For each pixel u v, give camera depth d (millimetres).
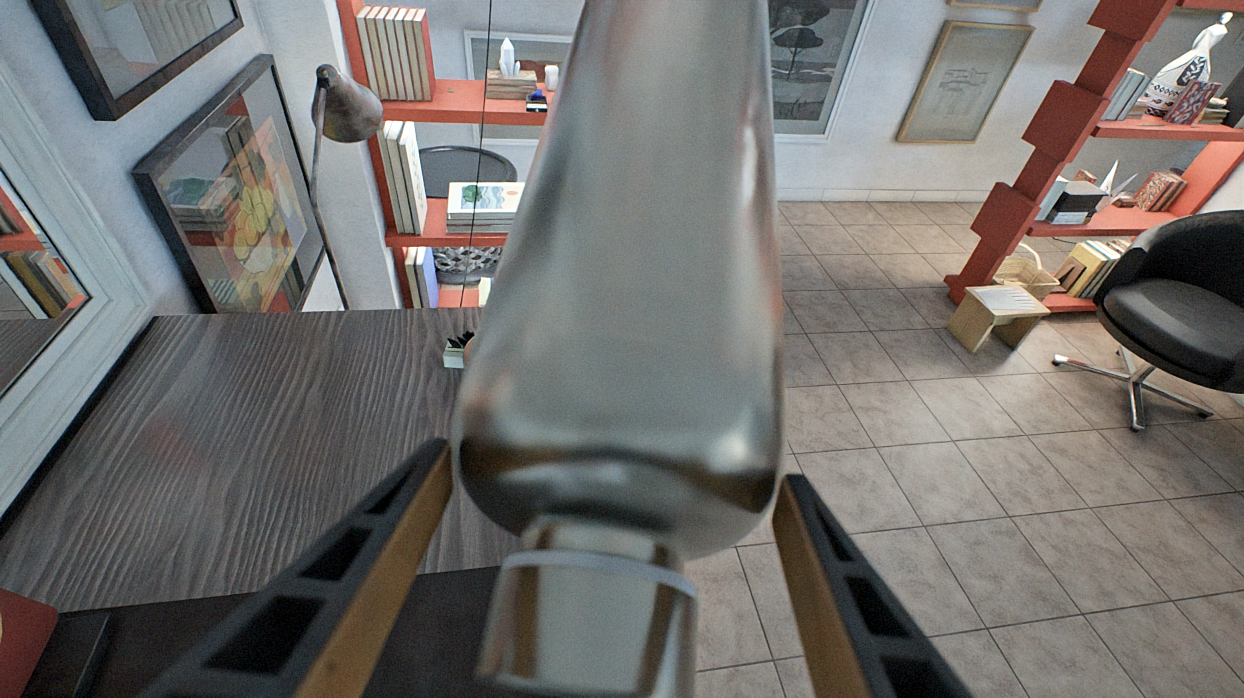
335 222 1842
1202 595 1785
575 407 103
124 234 909
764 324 128
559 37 2768
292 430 789
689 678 105
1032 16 3105
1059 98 2264
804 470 2019
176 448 751
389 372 889
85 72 807
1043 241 3542
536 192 148
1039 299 2829
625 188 132
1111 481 2107
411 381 879
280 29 1460
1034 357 2636
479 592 644
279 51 1493
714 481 108
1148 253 2336
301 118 1613
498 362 115
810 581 98
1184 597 1774
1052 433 2270
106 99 836
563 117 164
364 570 85
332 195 1780
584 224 128
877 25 3007
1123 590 1774
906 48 3116
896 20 3005
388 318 986
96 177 854
